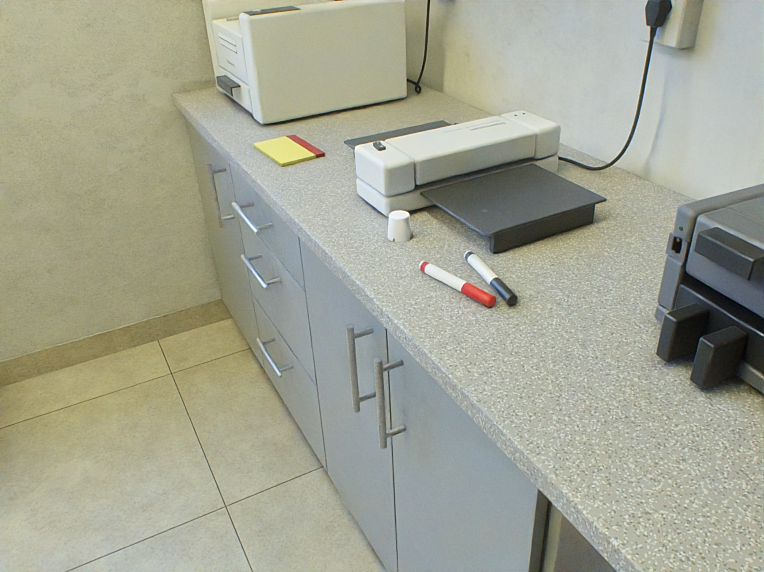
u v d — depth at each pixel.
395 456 1.099
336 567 1.474
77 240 1.973
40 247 1.933
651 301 0.886
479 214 1.042
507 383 0.755
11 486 1.714
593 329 0.837
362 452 1.264
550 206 1.056
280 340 1.625
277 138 1.489
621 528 0.584
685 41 1.079
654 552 0.562
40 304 2.008
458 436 0.855
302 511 1.609
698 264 0.749
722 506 0.599
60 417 1.933
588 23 1.283
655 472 0.636
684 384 0.742
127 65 1.823
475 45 1.623
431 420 0.920
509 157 1.187
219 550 1.524
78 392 2.026
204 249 2.179
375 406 1.119
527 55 1.465
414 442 1.003
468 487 0.872
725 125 1.084
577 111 1.376
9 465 1.778
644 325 0.840
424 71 1.868
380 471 1.196
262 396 1.976
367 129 1.542
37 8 1.667
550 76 1.418
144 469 1.746
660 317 0.826
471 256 0.979
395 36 1.631
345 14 1.548
